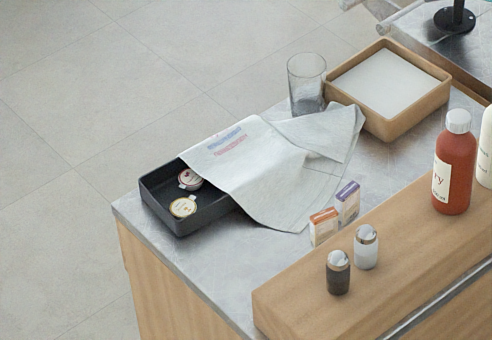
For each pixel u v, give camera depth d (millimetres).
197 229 2129
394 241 1974
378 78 2335
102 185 3489
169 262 2087
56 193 3475
